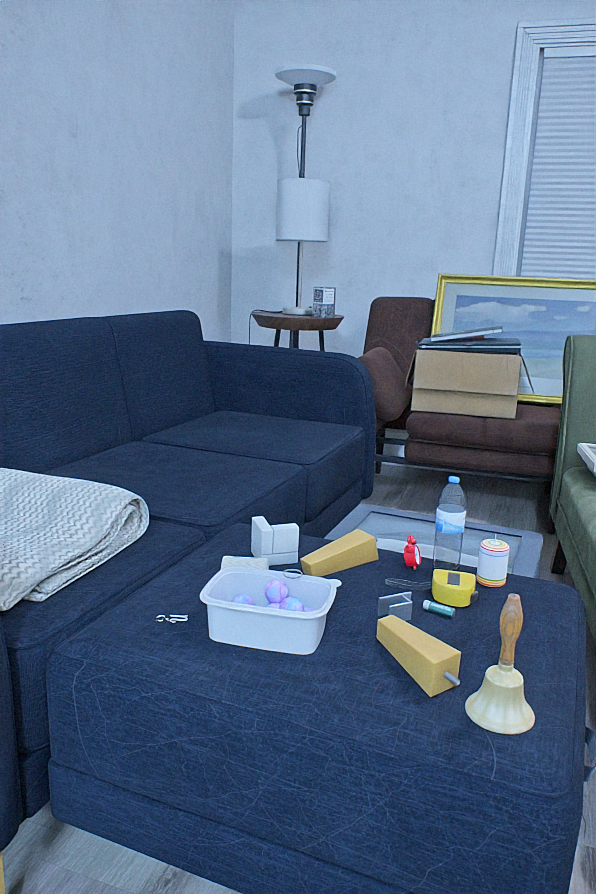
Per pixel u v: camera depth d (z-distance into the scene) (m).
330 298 2.926
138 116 2.619
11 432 1.716
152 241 2.819
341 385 2.442
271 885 0.904
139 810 0.965
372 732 0.826
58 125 2.191
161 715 0.909
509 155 3.072
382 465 3.544
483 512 2.907
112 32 2.404
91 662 0.956
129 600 1.116
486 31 3.007
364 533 1.283
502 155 3.102
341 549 1.230
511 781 0.761
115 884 1.112
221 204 3.402
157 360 2.299
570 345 2.214
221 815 0.910
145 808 0.960
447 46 3.066
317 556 1.212
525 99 3.008
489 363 2.580
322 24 3.198
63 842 1.188
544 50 2.963
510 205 3.123
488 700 0.835
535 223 3.138
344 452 2.205
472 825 0.770
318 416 2.500
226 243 3.509
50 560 1.130
